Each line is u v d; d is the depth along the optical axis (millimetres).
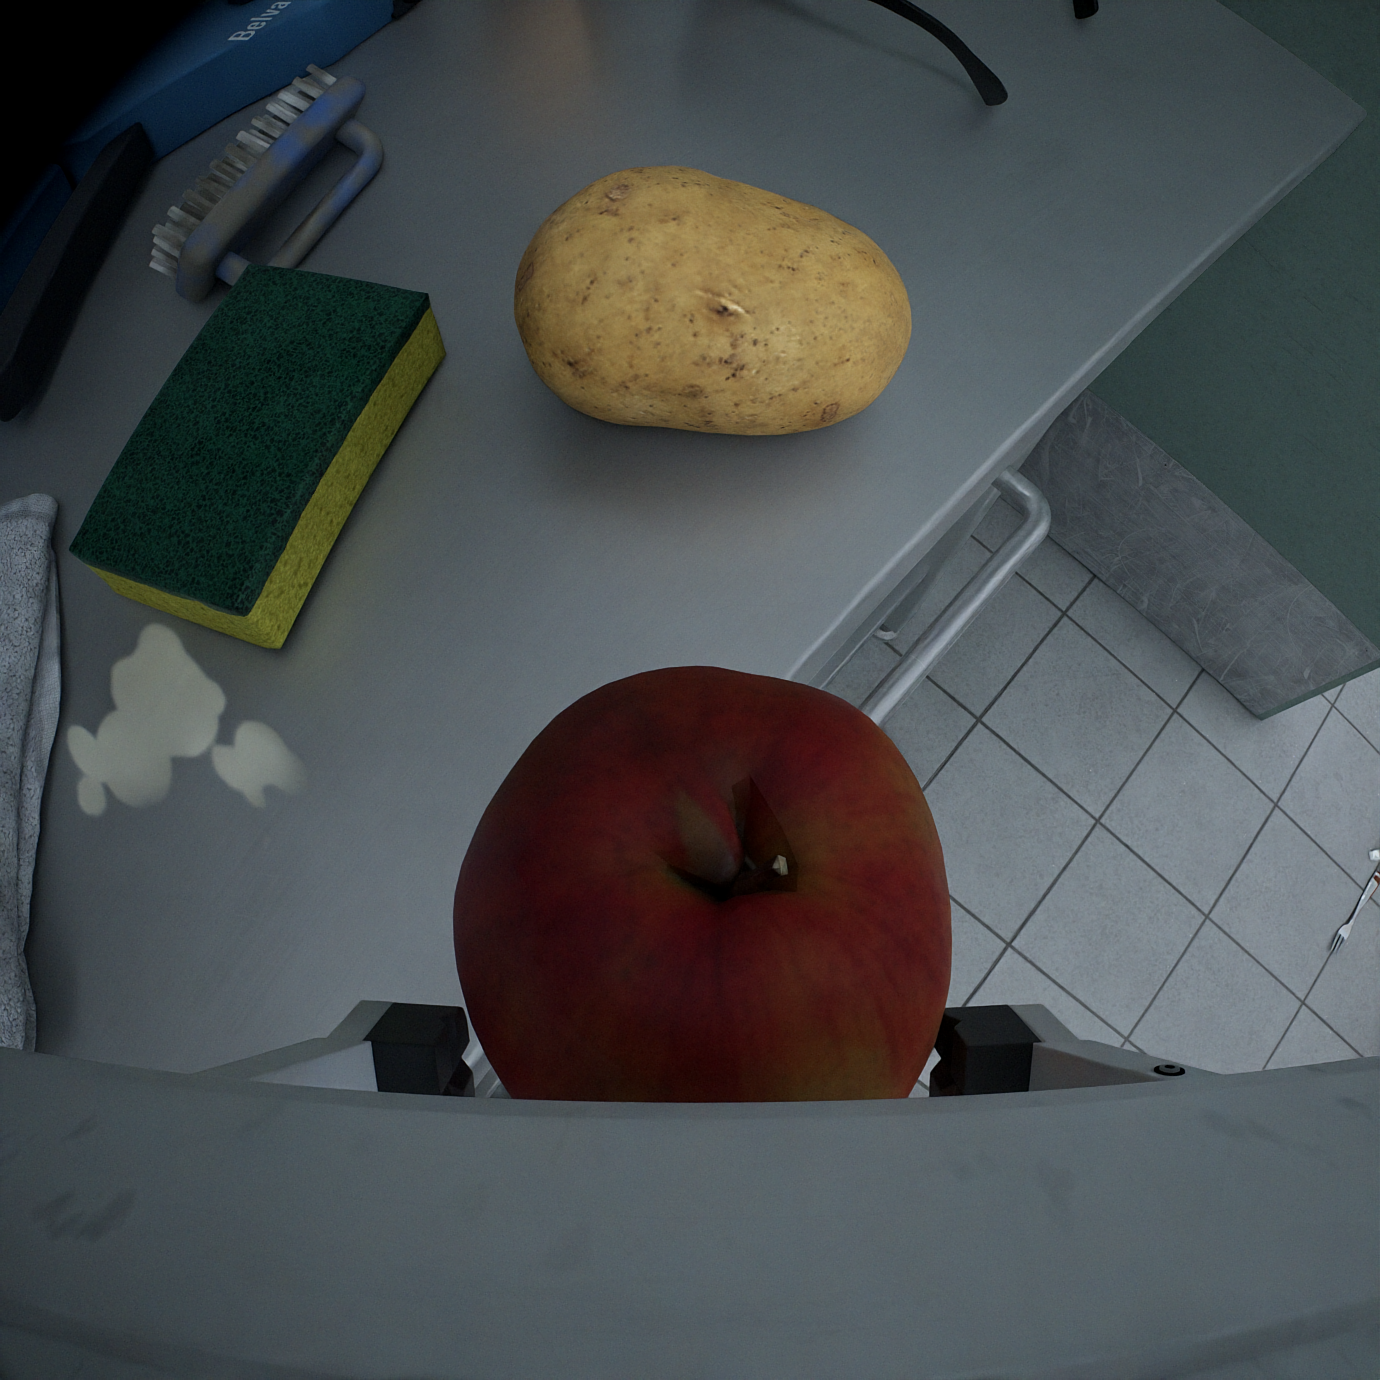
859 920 102
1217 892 1285
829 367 215
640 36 273
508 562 236
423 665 226
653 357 200
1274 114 352
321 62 234
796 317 203
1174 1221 61
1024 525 395
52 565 195
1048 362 288
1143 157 320
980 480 278
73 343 203
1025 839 1226
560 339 196
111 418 206
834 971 98
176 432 185
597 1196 60
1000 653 1257
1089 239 303
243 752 209
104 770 196
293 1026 204
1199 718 1319
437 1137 64
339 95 207
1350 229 639
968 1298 52
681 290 190
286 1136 59
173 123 206
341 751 217
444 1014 112
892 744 120
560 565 239
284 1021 204
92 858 193
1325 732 1375
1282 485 948
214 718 208
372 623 224
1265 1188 65
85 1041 185
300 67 229
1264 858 1313
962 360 280
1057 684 1271
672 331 195
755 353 206
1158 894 1262
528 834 100
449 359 239
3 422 193
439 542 231
